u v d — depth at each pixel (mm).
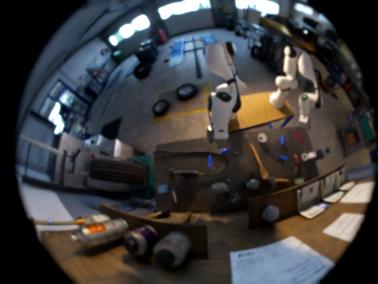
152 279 97
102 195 1209
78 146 1328
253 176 702
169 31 4257
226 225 424
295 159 630
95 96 3970
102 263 85
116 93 3279
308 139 646
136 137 2191
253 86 1960
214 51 403
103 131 2674
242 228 355
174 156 883
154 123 2182
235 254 188
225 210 672
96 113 3350
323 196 236
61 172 583
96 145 1421
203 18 3472
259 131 789
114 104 3003
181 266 158
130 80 3301
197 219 270
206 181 768
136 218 261
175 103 2226
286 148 691
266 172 673
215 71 470
